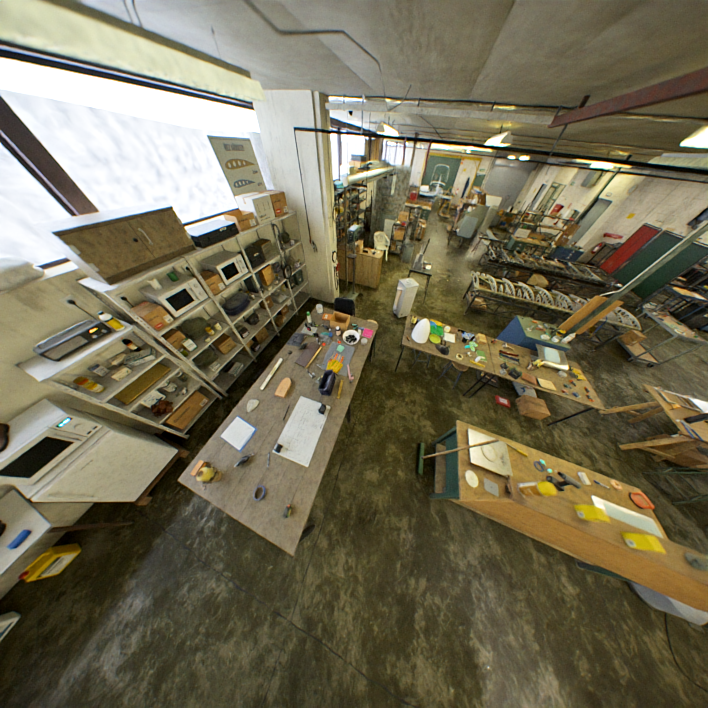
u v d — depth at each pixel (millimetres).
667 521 2174
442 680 1423
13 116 1163
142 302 1821
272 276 3408
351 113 2645
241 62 1543
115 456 1634
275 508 1365
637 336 3972
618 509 1532
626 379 3664
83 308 1575
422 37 931
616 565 1186
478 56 1085
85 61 1331
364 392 3083
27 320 1337
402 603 1665
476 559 1880
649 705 1391
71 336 1399
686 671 1498
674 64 916
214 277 2239
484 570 1832
